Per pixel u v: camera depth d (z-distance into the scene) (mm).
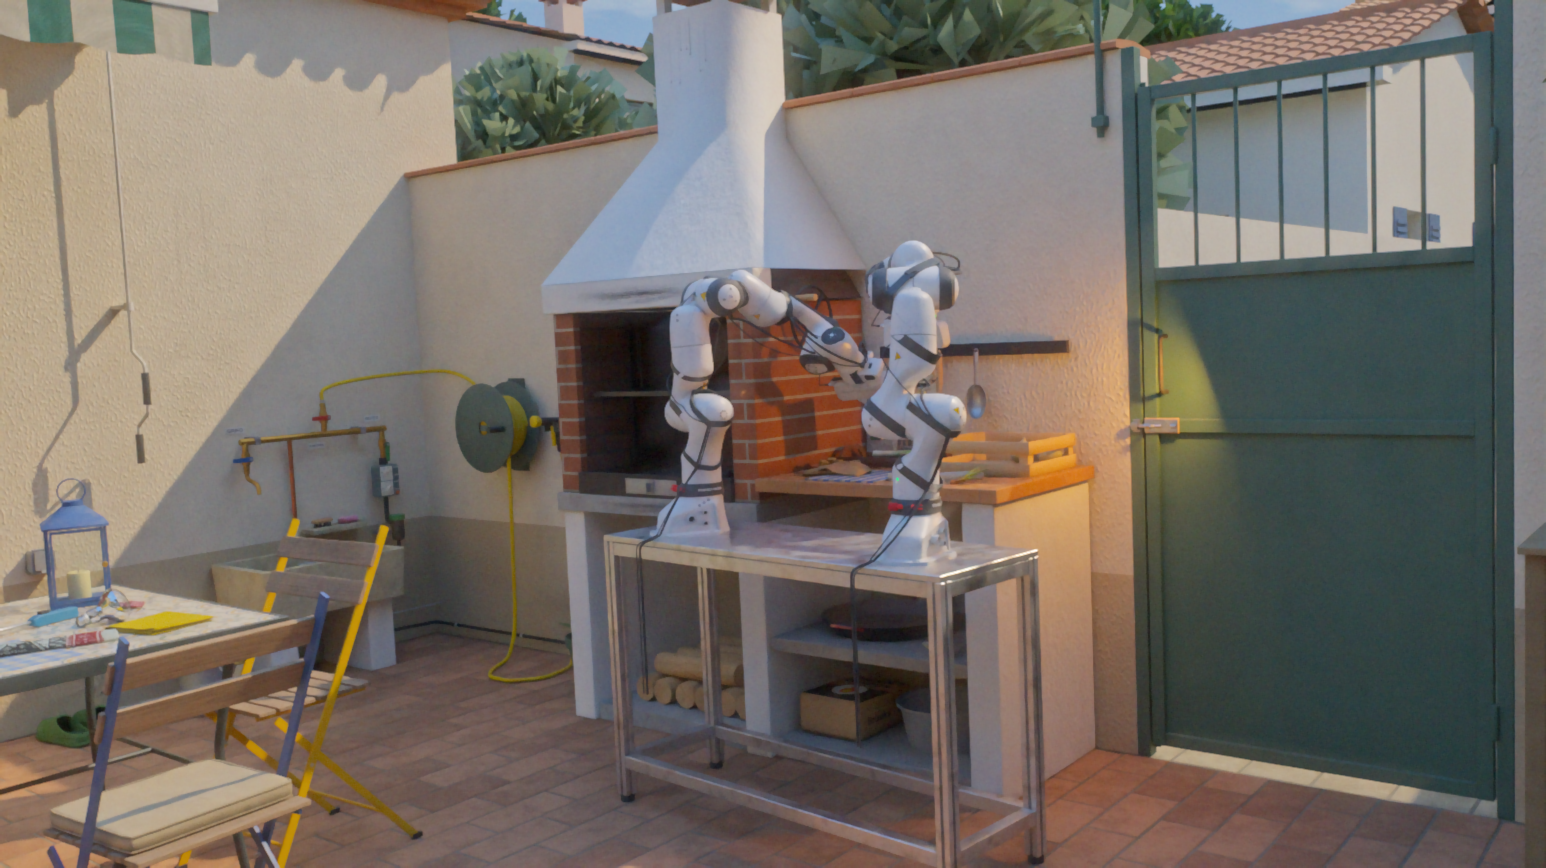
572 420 4442
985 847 2972
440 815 3653
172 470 5030
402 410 5854
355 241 5654
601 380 4505
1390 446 3393
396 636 5843
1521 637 3225
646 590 4695
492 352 5603
